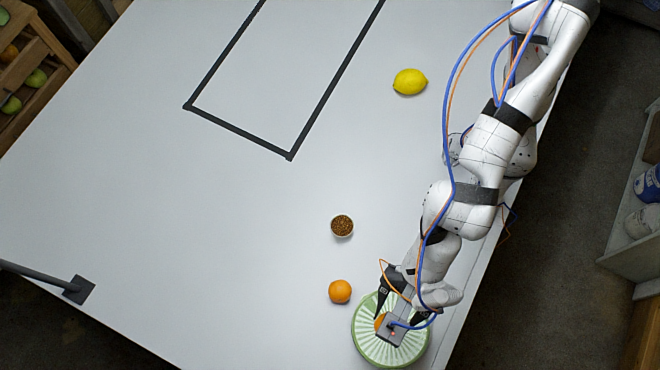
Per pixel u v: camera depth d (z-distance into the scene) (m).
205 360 1.197
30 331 1.990
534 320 2.006
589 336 1.983
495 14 1.578
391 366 1.118
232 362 1.195
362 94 1.470
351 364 1.194
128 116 1.442
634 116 2.350
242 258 1.289
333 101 1.461
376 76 1.492
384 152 1.400
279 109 1.451
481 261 1.289
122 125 1.432
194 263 1.284
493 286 2.056
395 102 1.460
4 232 1.314
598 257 2.101
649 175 2.021
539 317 2.010
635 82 2.419
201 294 1.255
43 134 1.421
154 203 1.344
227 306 1.244
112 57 1.518
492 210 0.705
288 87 1.478
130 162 1.389
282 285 1.263
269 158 1.393
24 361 1.949
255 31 1.553
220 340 1.214
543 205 2.186
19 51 1.722
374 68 1.503
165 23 1.565
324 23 1.565
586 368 1.939
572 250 2.112
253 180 1.369
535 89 0.685
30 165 1.385
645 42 2.505
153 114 1.445
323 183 1.365
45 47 1.707
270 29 1.556
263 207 1.340
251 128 1.428
